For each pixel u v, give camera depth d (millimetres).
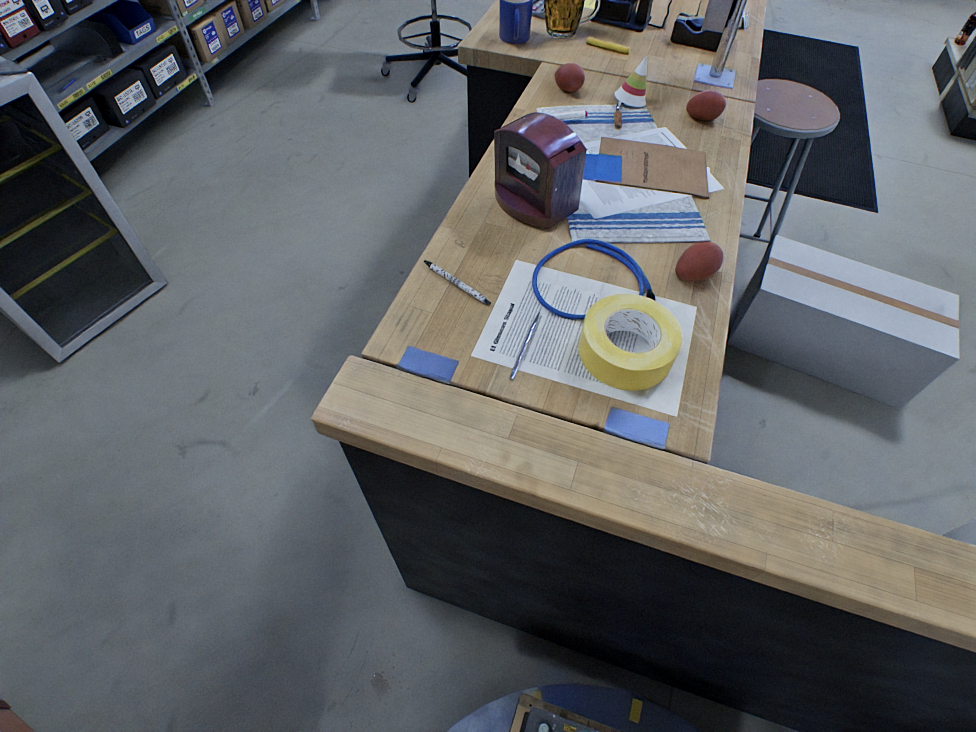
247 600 1491
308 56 3259
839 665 835
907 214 2476
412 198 2487
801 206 2493
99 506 1637
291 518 1627
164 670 1386
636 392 756
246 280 2185
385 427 721
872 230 2406
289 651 1419
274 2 3189
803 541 638
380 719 1334
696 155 1070
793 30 3561
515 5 1263
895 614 596
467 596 1339
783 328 1850
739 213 979
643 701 1321
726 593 754
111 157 2664
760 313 1849
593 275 884
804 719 1198
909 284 1797
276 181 2553
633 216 963
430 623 1465
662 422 728
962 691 753
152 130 2800
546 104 1180
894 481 1712
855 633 714
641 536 660
